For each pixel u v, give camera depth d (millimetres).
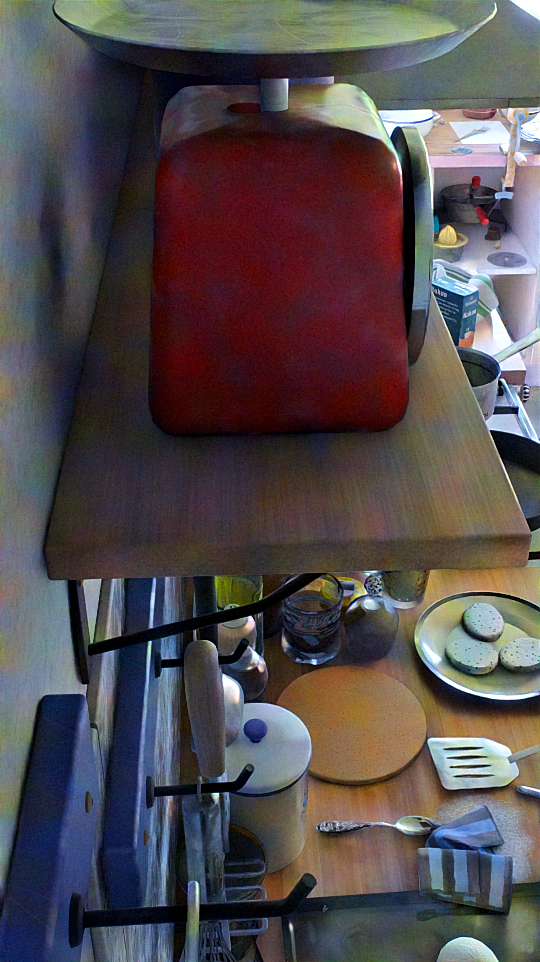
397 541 437
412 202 462
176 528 441
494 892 1116
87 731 419
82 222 586
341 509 452
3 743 356
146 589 687
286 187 435
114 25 459
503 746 1296
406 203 477
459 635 1458
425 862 1125
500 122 3487
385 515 449
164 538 436
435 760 1265
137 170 820
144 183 796
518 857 1170
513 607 1490
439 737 1311
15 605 380
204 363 471
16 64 409
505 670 1403
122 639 525
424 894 1111
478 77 1191
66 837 365
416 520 446
